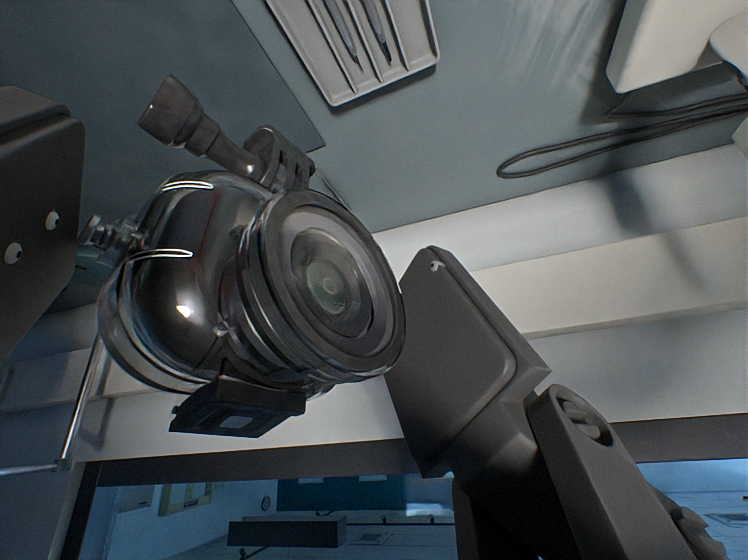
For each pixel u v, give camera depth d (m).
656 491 0.052
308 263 0.064
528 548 0.052
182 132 0.080
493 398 0.053
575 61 0.363
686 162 0.516
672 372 0.421
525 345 0.054
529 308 0.460
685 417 0.416
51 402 0.703
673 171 0.517
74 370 0.716
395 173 0.501
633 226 0.505
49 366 0.749
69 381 0.708
